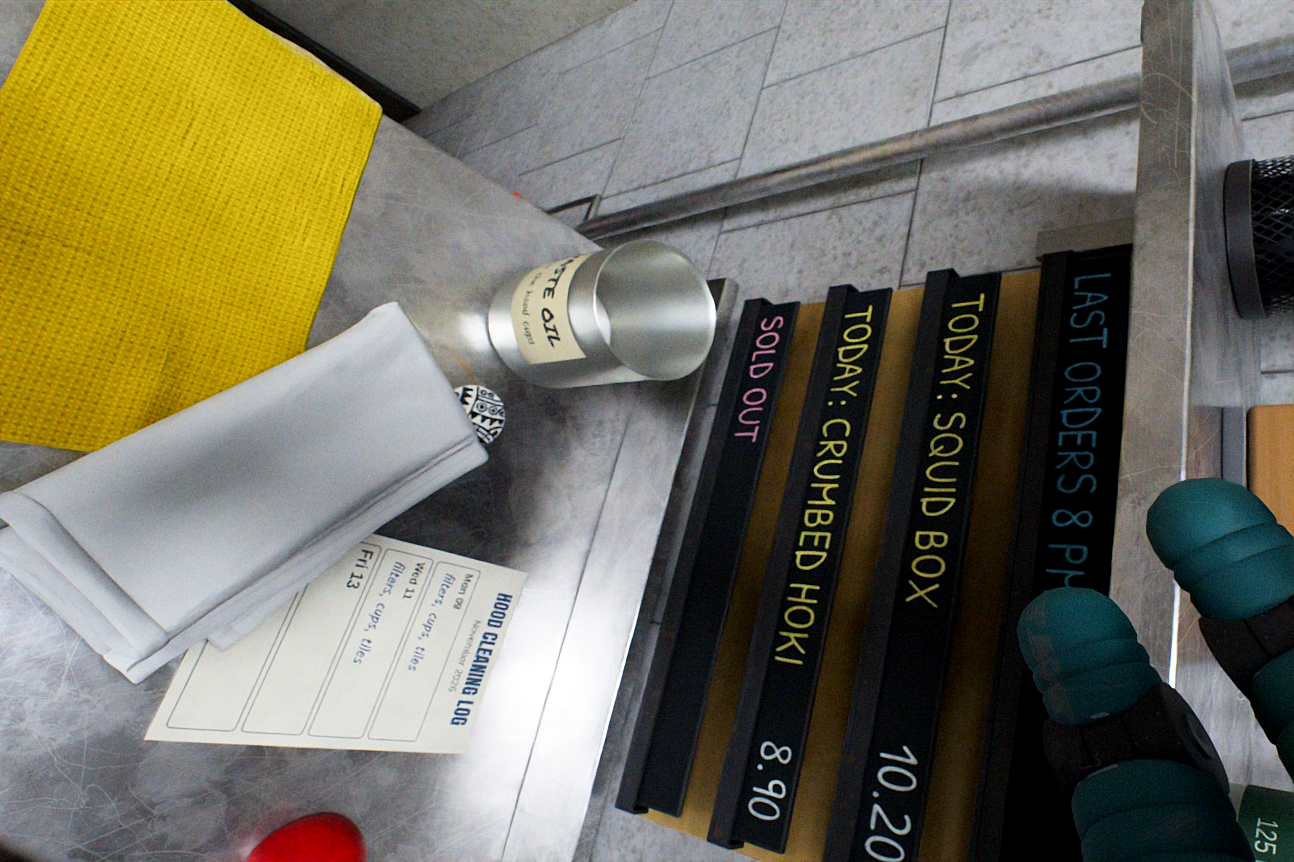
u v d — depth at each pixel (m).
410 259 0.515
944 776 0.414
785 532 0.487
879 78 0.692
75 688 0.370
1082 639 0.089
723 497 0.533
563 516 0.608
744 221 0.717
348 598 0.474
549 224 0.606
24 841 0.352
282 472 0.393
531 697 0.579
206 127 0.420
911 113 0.651
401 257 0.510
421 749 0.507
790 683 0.448
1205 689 0.246
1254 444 0.279
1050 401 0.423
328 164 0.471
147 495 0.334
